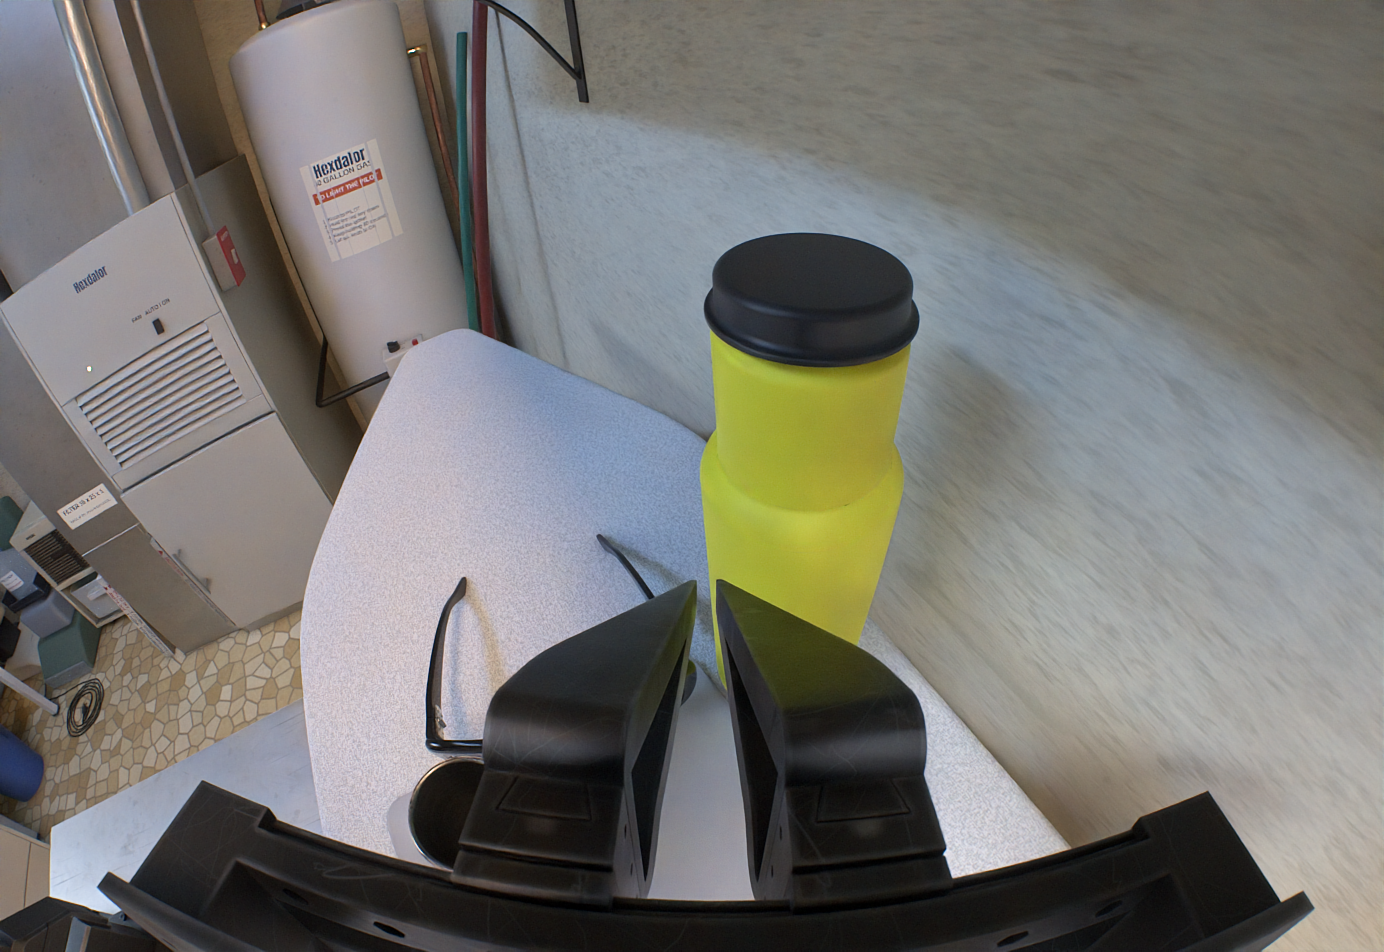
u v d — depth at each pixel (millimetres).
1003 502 238
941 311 232
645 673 81
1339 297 77
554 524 408
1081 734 223
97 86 506
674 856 231
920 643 345
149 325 809
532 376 556
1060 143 143
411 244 1276
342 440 1602
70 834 260
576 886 51
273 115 909
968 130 174
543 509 420
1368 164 56
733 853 230
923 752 62
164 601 1157
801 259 152
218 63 996
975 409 236
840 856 53
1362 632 84
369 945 55
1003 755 291
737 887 217
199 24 892
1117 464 172
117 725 1056
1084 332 167
